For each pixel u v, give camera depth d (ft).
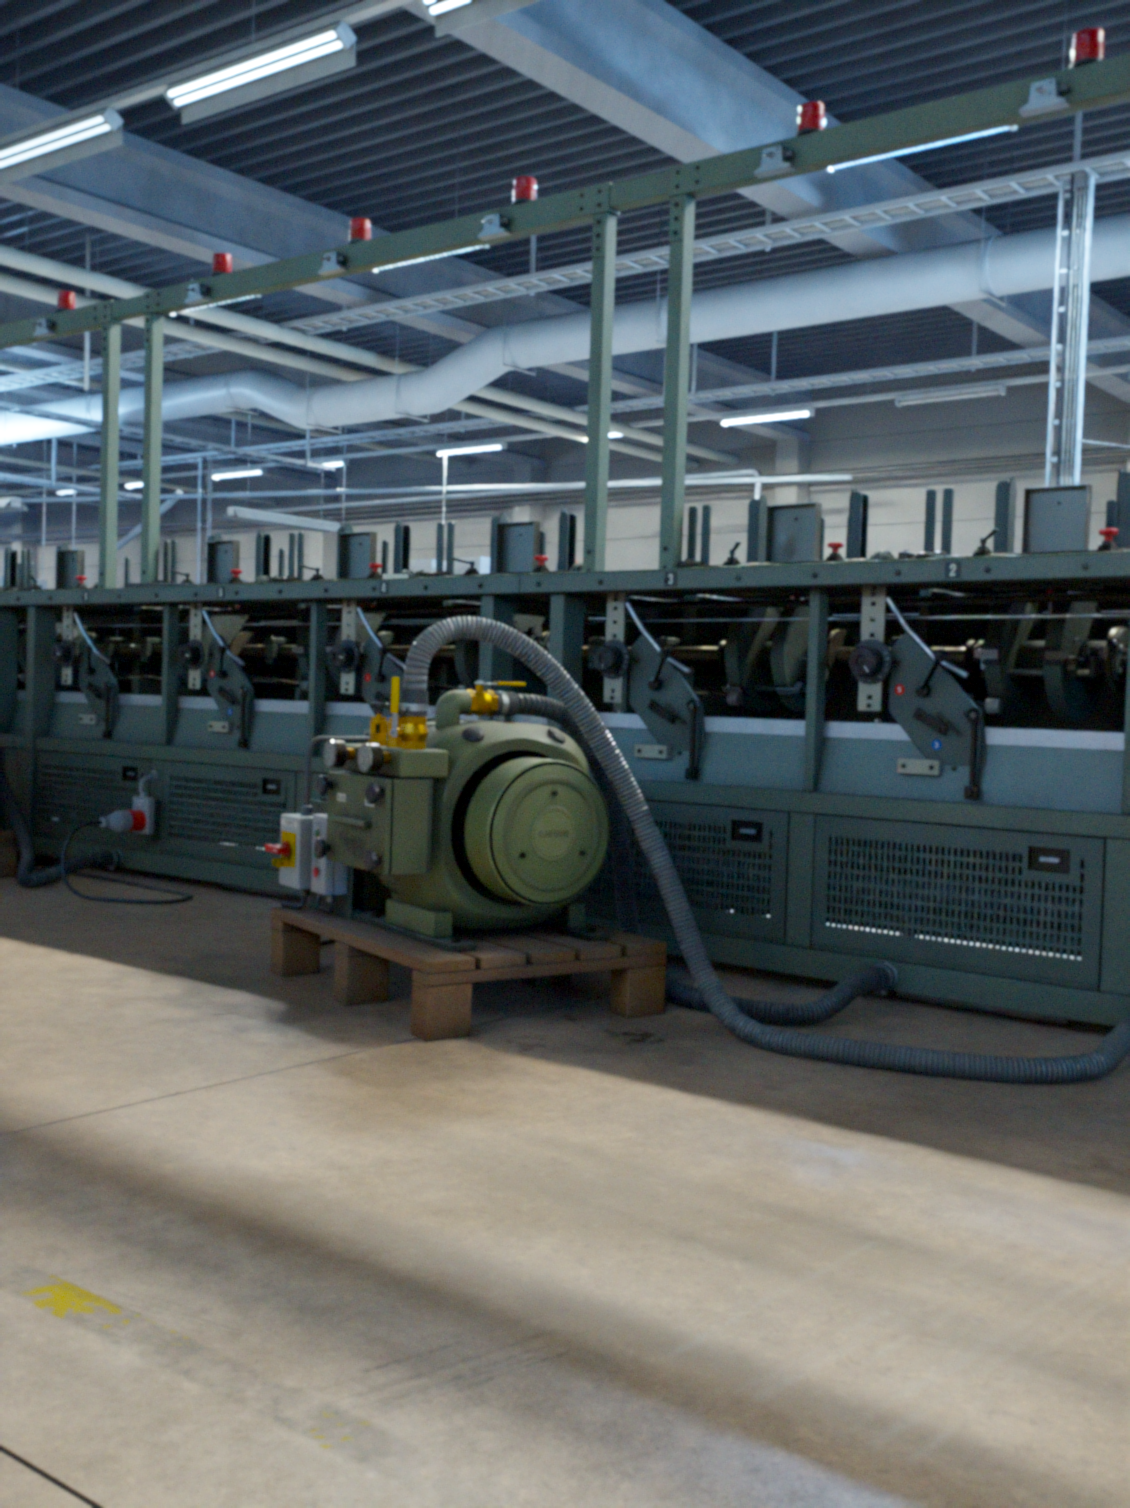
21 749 16.201
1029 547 10.855
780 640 11.502
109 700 15.349
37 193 36.980
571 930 9.464
